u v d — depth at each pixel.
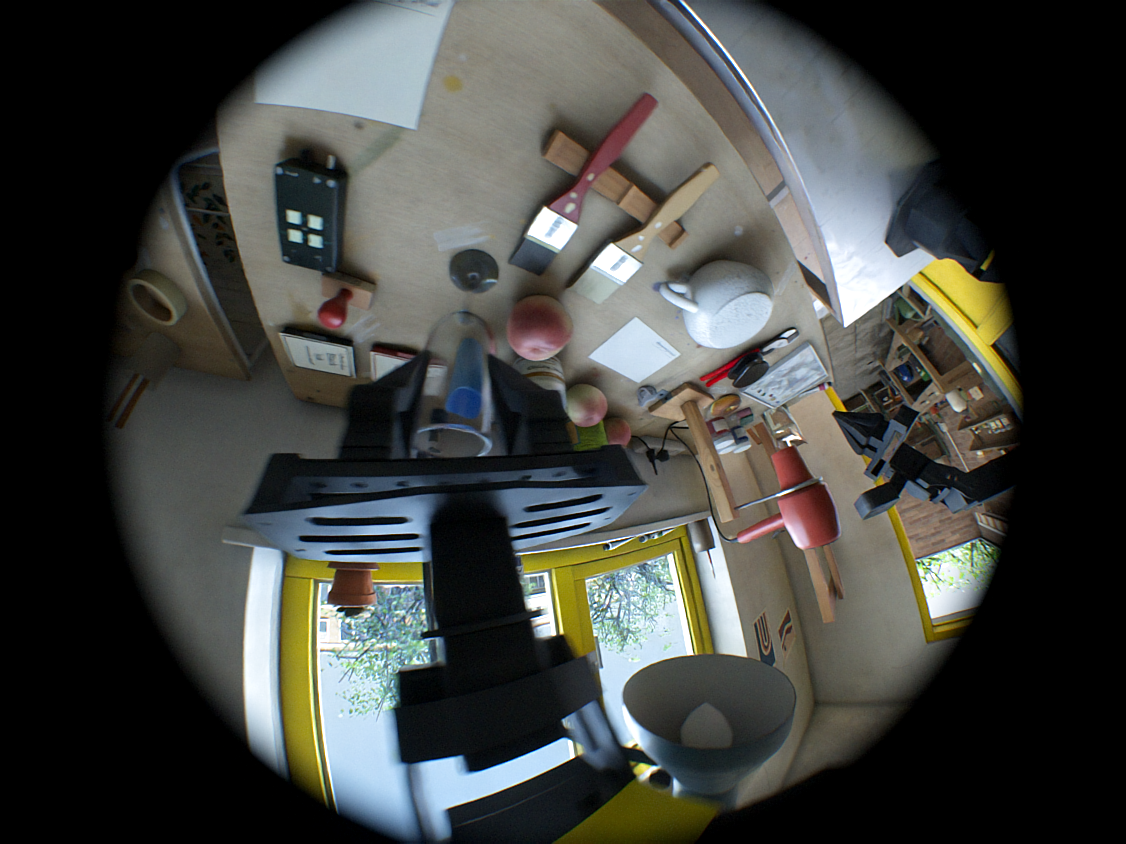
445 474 0.081
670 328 0.381
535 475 0.097
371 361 0.326
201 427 0.250
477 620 0.056
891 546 0.705
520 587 0.066
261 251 0.162
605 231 0.239
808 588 1.004
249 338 0.364
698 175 0.161
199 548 0.184
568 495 0.085
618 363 0.444
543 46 0.093
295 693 0.217
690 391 0.531
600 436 0.519
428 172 0.162
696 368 0.488
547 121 0.143
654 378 0.501
